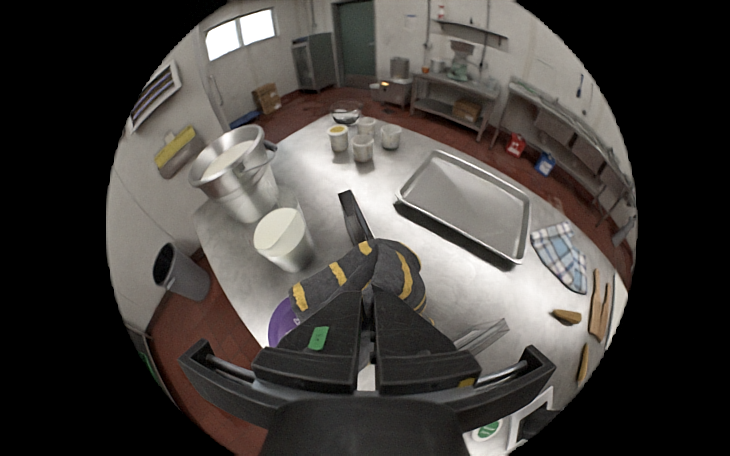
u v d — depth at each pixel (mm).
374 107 2718
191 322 983
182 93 579
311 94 3368
